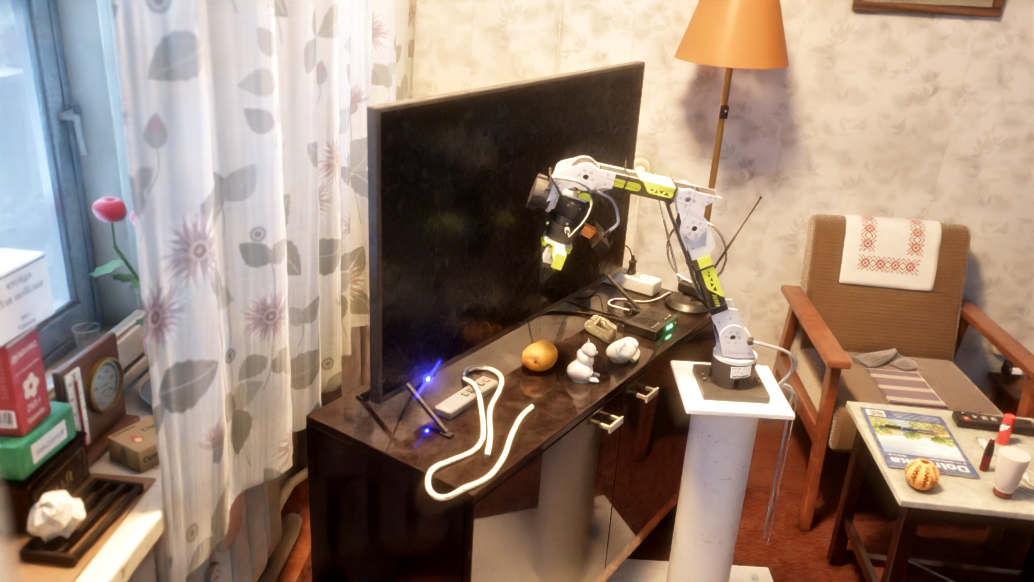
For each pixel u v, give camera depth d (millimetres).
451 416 1720
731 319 1828
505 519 1621
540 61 2895
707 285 1794
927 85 2818
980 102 2824
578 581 2006
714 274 1784
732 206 3024
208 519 1353
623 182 1712
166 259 1170
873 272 2858
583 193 1737
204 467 1315
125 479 1301
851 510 2408
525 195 1862
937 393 2628
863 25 2766
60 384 1270
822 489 2838
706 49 2504
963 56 2776
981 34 2748
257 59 1296
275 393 1514
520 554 1714
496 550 1624
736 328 1830
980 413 2509
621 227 2294
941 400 2567
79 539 1174
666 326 2154
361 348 2565
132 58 1059
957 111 2841
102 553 1156
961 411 2287
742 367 1851
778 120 2900
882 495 2827
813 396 2715
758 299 3146
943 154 2896
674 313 2285
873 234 2845
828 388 2468
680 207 1730
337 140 1707
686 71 2866
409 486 1591
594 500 1958
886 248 2847
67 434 1238
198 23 1108
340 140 1839
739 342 1842
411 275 1610
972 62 2781
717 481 1933
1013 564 2540
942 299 2858
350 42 1786
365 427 1682
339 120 1704
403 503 1616
